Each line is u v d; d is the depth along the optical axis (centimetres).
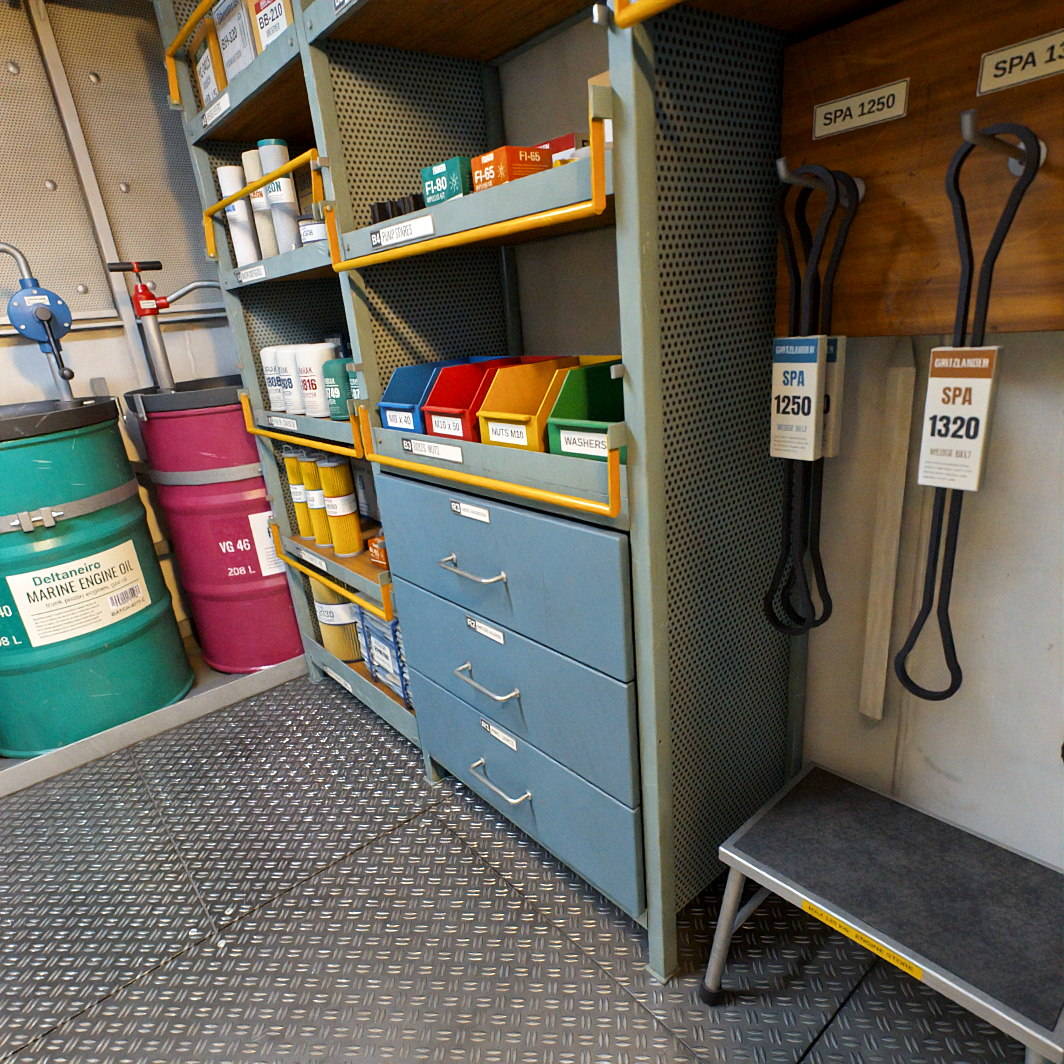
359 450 144.6
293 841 157.7
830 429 88.3
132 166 232.3
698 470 96.0
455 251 146.4
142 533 207.4
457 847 151.4
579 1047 108.6
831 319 85.5
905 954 84.9
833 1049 105.1
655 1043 108.2
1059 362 85.7
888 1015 109.1
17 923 143.0
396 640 178.0
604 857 117.4
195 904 142.9
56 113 217.5
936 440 76.2
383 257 114.3
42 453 176.7
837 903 92.2
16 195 215.5
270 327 195.7
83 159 220.7
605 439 93.0
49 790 184.7
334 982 123.1
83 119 221.9
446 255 145.2
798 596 119.4
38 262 222.0
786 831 104.9
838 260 82.5
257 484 213.0
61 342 232.5
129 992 125.3
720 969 110.5
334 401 161.0
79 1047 116.7
